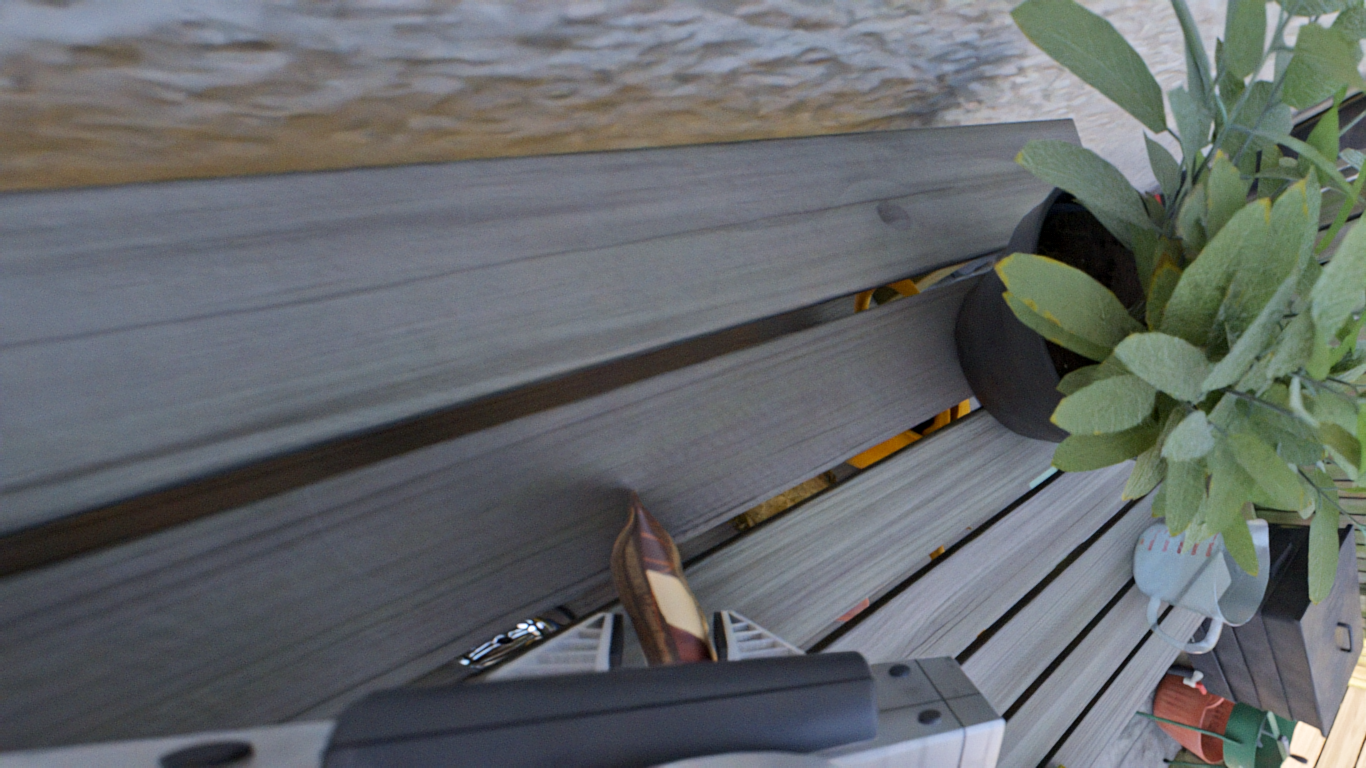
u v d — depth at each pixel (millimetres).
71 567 104
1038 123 269
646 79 189
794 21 190
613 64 176
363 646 132
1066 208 211
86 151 136
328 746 64
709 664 101
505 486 147
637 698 87
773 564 204
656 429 170
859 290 216
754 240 183
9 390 97
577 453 157
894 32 219
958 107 315
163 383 108
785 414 199
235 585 118
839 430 215
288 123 150
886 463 234
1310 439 158
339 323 123
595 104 192
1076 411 132
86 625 106
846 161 202
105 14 109
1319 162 141
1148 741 1849
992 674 305
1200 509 207
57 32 109
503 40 151
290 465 261
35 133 126
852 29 207
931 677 148
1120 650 408
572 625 163
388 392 129
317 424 122
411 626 138
